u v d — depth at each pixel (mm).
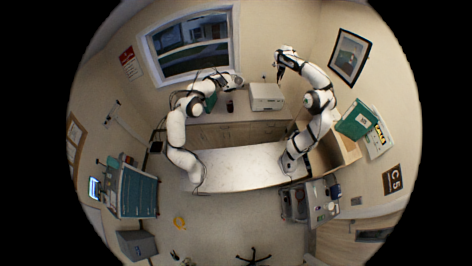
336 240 383
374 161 314
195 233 1017
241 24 691
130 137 1219
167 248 666
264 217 1243
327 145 904
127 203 512
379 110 270
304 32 698
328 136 889
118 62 479
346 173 609
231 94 1353
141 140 1479
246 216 1259
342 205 538
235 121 1103
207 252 818
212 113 1158
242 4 482
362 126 393
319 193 691
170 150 509
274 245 929
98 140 418
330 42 545
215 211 1287
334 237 442
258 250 890
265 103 1085
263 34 795
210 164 892
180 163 515
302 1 341
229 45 967
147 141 1747
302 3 366
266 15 592
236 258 789
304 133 539
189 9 422
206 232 1057
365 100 396
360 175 435
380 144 261
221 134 1342
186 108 468
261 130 1331
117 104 818
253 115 1144
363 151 445
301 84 1340
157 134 2040
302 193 1001
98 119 416
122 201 442
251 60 1078
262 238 1028
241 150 976
